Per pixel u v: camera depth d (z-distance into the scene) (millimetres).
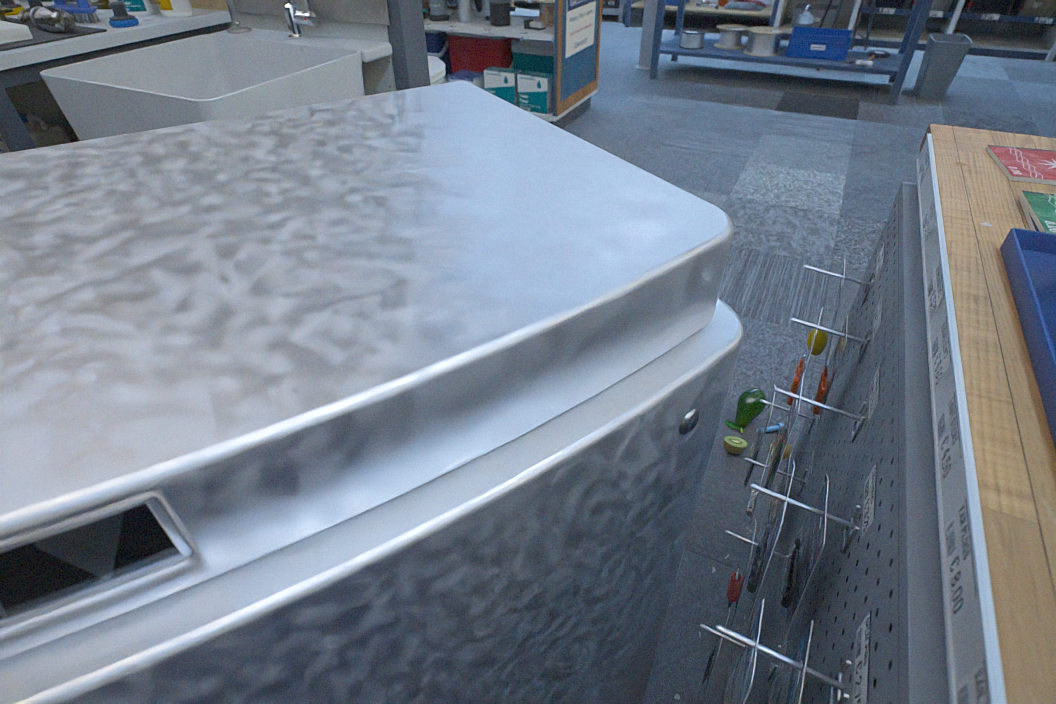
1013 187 646
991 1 4887
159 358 341
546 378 393
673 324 465
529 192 520
